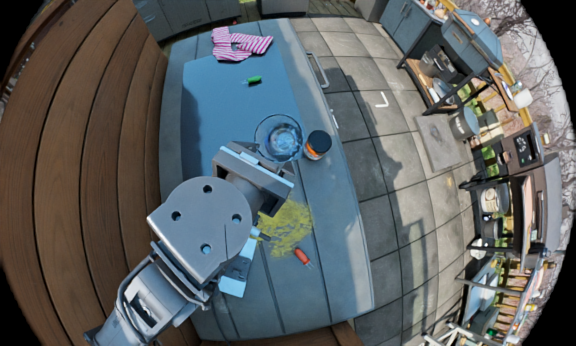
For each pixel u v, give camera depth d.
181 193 0.109
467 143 1.282
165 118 0.560
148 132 0.597
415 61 1.270
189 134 0.545
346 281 0.462
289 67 0.609
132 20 0.387
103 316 0.174
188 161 0.526
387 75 1.386
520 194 0.439
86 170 0.270
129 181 0.450
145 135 0.578
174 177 0.517
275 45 0.635
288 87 0.586
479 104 1.128
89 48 0.215
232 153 0.216
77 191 0.232
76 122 0.232
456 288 0.965
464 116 1.047
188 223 0.102
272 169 0.217
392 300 0.987
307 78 0.599
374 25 1.591
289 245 0.485
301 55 0.626
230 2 1.154
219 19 1.322
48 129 0.139
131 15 0.361
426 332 0.877
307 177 0.525
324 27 1.510
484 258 1.010
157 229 0.093
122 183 0.414
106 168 0.350
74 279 0.148
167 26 1.162
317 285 0.460
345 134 1.237
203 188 0.118
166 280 0.125
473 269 0.994
